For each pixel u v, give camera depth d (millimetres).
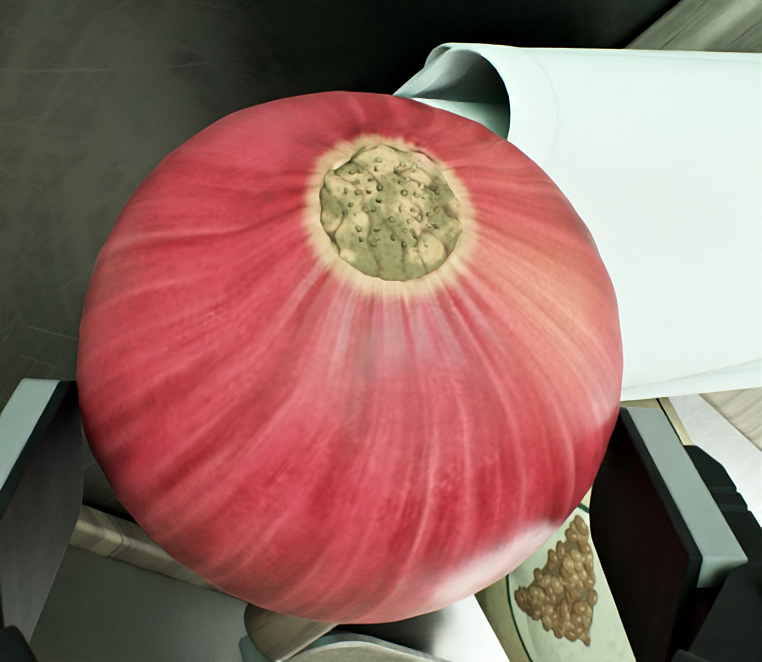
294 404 114
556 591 391
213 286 119
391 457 116
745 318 303
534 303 122
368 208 116
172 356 119
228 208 124
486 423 118
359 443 115
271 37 268
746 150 240
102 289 131
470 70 216
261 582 125
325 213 116
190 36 260
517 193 130
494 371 118
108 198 287
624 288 260
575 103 202
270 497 117
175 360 119
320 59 278
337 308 115
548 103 196
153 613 388
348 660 543
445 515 119
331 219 116
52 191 279
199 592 420
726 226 269
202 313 118
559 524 133
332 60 279
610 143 210
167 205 129
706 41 292
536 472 122
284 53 273
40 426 129
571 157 205
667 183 231
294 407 114
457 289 118
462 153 128
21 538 120
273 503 117
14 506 116
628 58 221
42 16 244
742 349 311
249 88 277
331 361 114
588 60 212
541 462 122
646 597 127
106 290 130
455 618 555
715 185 244
